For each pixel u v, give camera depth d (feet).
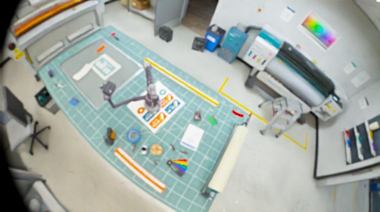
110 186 4.352
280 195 6.590
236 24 9.485
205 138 4.078
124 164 2.913
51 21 3.961
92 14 8.980
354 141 6.303
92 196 3.790
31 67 4.028
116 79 4.031
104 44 4.539
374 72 6.163
